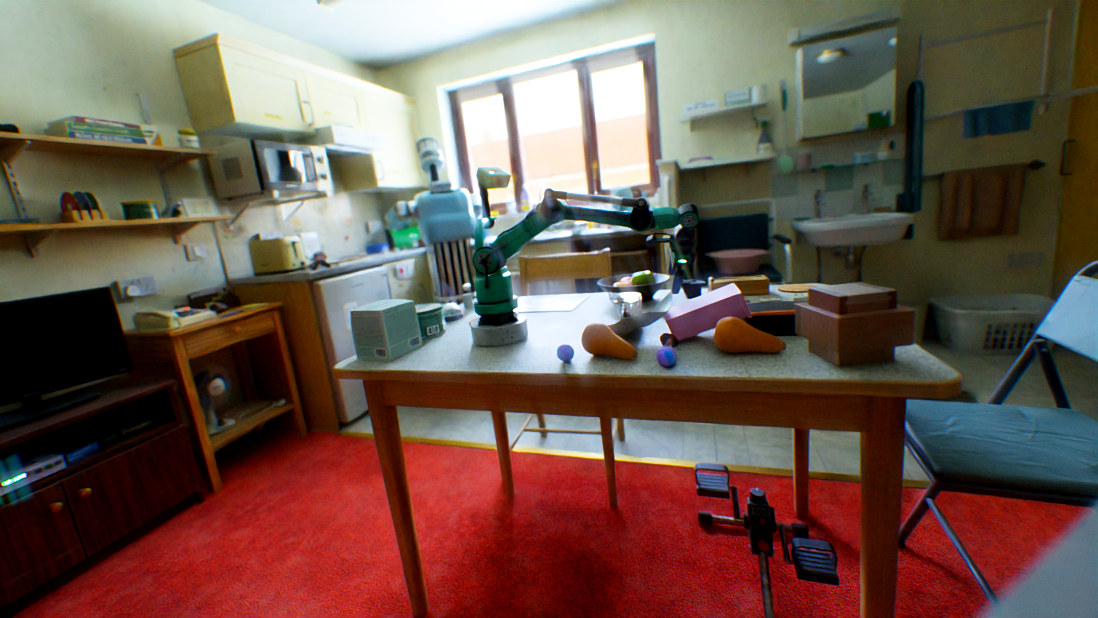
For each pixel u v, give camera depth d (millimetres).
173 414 1780
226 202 2377
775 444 1780
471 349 1048
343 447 2187
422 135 3627
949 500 1378
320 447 2215
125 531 1589
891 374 665
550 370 849
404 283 2921
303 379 2378
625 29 2952
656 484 1622
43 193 1741
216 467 1927
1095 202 2187
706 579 1200
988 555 1171
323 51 3121
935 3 2409
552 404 910
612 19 2966
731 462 1697
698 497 1526
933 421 1002
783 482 1551
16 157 1628
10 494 1344
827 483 1520
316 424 2418
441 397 1004
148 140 2000
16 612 1363
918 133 2421
